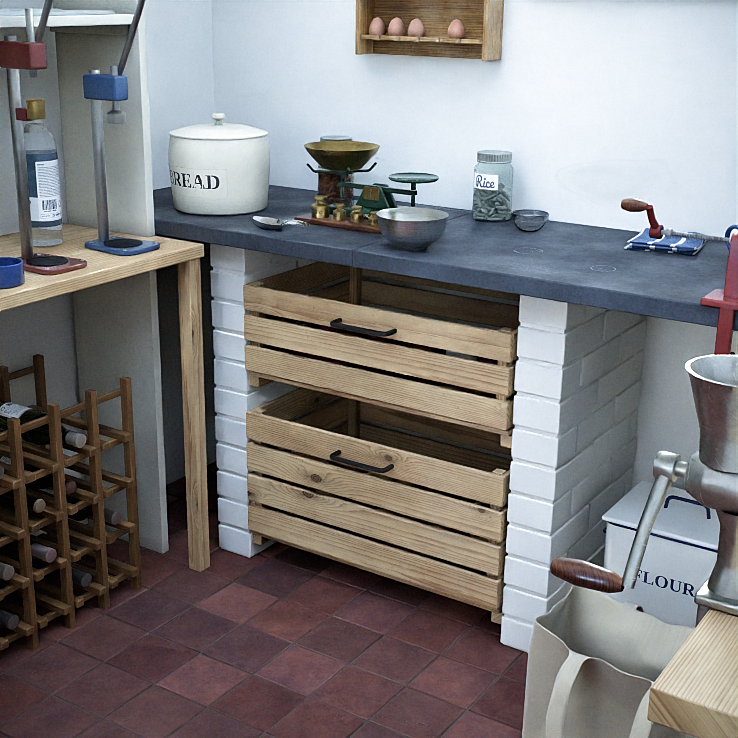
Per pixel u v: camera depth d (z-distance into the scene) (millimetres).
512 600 2667
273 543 3190
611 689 2230
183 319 2831
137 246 2696
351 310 2690
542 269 2409
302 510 2933
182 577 3004
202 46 3330
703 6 2586
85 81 2628
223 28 3328
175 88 3270
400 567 2805
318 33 3156
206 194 2884
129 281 2929
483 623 2807
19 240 2798
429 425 3232
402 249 2566
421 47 2980
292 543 2982
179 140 2878
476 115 2959
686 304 2176
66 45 2842
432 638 2740
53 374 3082
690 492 1129
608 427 2761
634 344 2794
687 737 1028
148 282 2894
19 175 2504
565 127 2836
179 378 3511
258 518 3025
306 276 3050
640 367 2861
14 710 2449
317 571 3044
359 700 2499
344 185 2923
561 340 2429
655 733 2206
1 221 2848
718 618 1124
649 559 2582
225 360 2975
